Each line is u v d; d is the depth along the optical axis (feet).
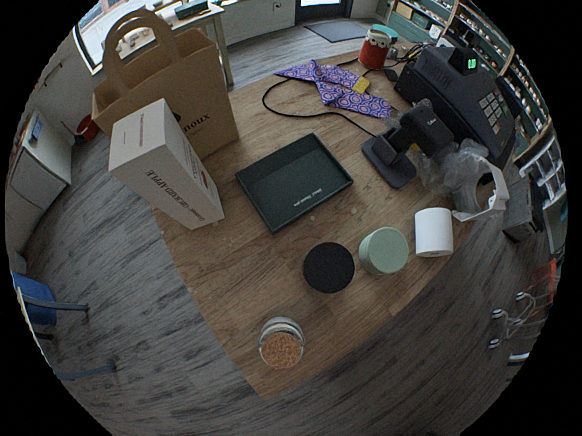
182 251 1.292
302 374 1.076
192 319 3.845
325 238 1.332
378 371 3.526
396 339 3.739
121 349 3.470
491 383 2.799
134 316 3.769
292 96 1.684
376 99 1.687
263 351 0.852
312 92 1.705
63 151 4.576
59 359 2.764
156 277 4.071
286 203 1.379
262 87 1.718
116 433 1.969
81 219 4.405
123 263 4.122
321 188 1.413
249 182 1.412
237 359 1.100
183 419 3.012
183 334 3.735
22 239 3.467
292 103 1.658
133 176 0.655
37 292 2.792
